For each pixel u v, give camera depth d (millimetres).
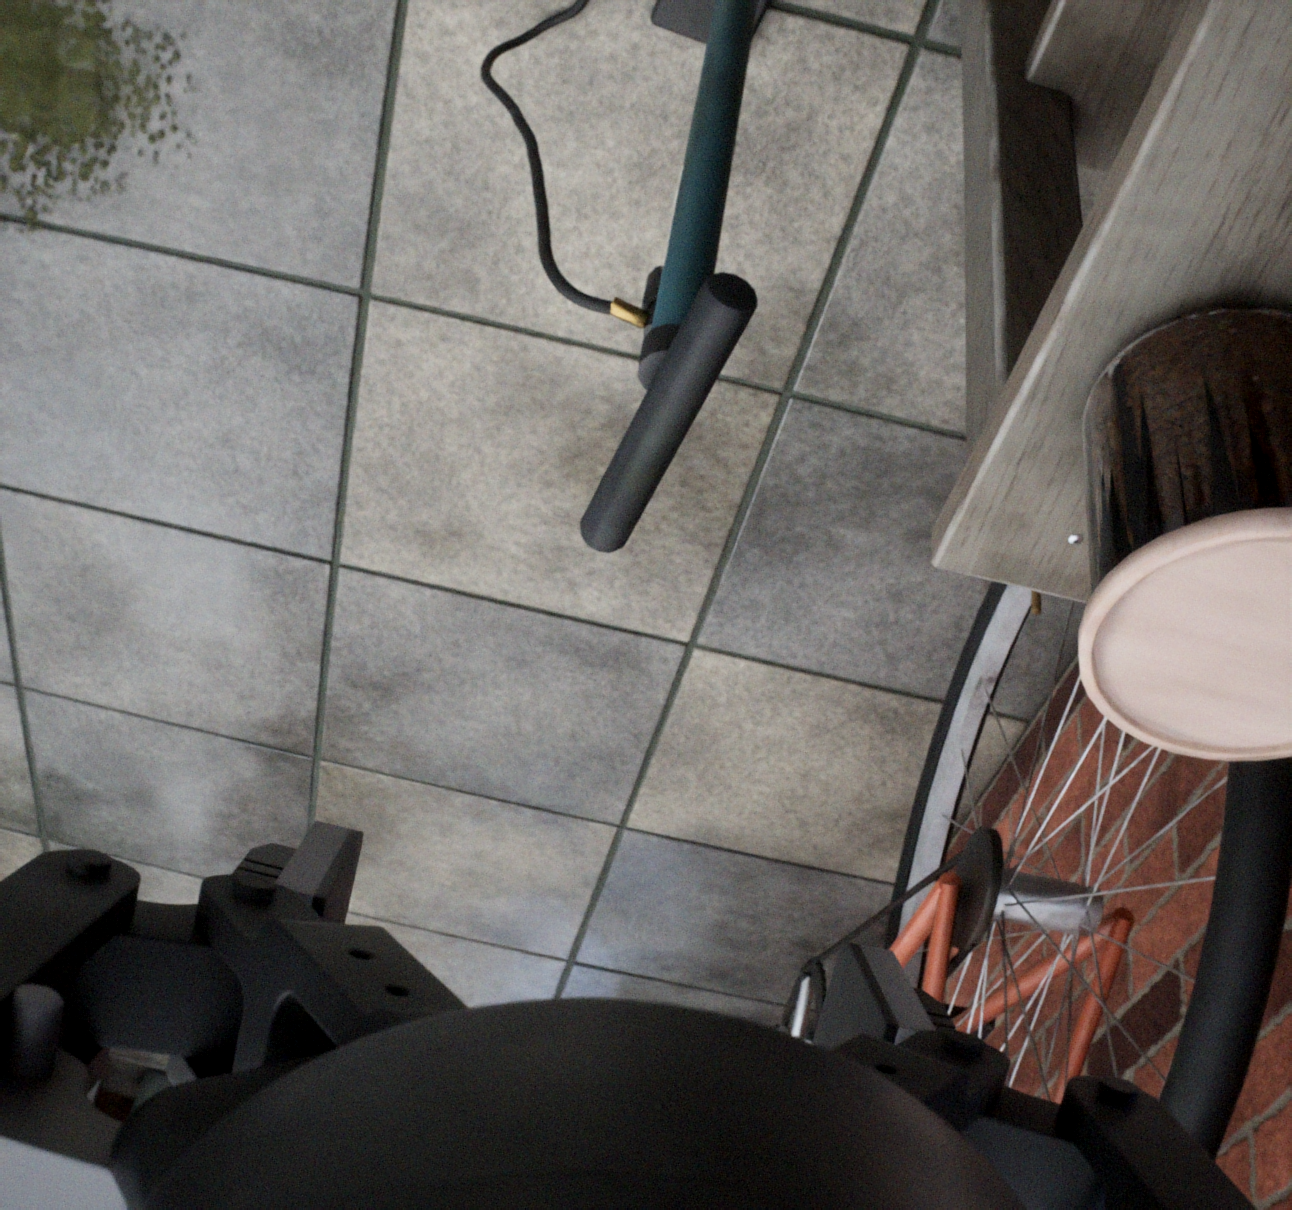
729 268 1683
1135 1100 191
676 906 2643
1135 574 513
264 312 1804
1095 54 826
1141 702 565
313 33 1529
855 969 229
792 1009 1542
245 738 2439
